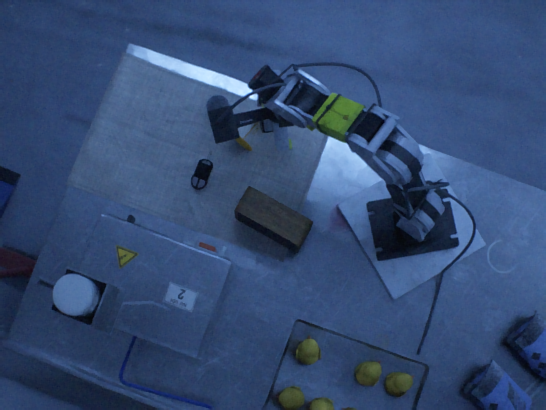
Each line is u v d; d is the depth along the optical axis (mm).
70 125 2603
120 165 1692
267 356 1618
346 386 1605
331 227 1674
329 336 1625
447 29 2695
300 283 1649
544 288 1655
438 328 1635
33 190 2556
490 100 2646
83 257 1502
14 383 1585
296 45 2672
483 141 2616
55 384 1855
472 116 2633
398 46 2679
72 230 1663
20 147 2585
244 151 1702
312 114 1400
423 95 2644
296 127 1715
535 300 1650
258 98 1614
